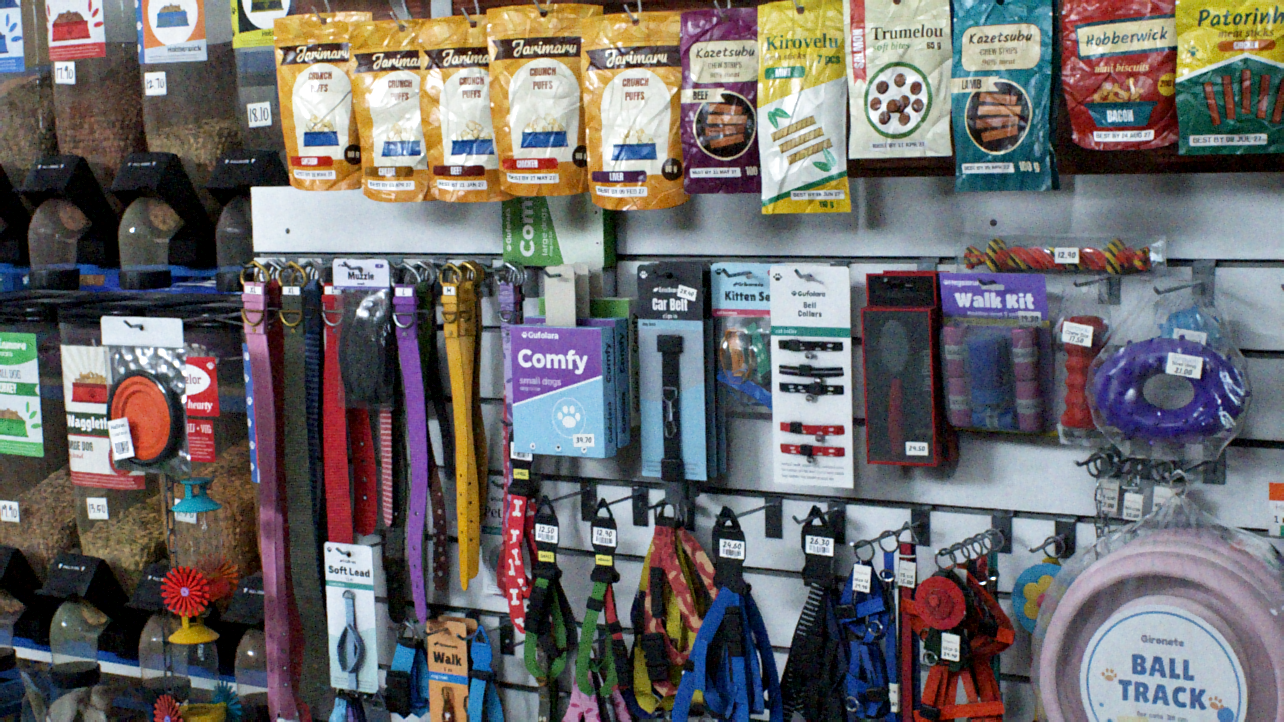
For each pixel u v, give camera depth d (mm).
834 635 2544
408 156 2671
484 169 2613
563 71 2548
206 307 3647
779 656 2651
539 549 2715
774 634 2652
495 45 2574
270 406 2981
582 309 2664
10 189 3775
